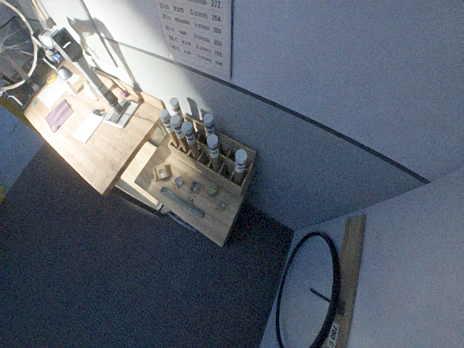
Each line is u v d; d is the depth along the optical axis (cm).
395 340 34.4
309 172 72.0
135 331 123.8
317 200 86.2
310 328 70.5
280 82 47.3
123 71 93.2
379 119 38.9
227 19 40.3
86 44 88.1
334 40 32.5
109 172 83.7
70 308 127.8
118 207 166.9
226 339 122.6
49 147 200.8
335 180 66.3
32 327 117.3
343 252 68.5
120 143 91.2
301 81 43.6
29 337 113.2
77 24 76.1
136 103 104.1
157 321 127.2
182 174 95.7
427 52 24.4
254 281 139.4
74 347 115.5
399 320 35.8
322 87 41.6
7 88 99.1
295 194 94.7
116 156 87.7
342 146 51.9
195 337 123.1
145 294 135.2
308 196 88.3
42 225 157.8
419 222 41.3
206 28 45.2
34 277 136.0
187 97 79.1
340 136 49.6
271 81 48.7
